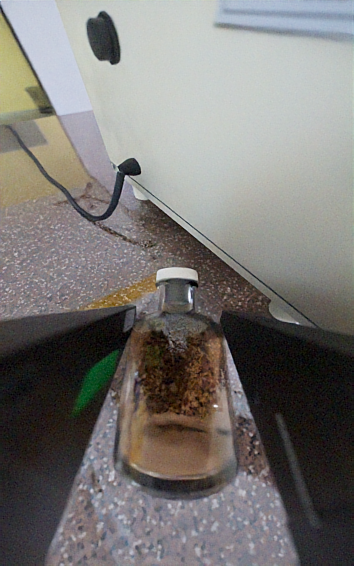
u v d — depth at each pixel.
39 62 1.063
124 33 0.064
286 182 0.052
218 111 0.055
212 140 0.063
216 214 0.088
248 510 0.078
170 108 0.069
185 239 0.167
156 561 0.071
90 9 0.069
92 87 0.105
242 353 0.072
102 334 0.055
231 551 0.073
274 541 0.074
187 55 0.052
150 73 0.066
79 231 0.172
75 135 0.292
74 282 0.141
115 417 0.096
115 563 0.071
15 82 2.440
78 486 0.082
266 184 0.057
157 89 0.068
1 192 0.206
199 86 0.054
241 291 0.137
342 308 0.064
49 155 0.255
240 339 0.075
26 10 0.791
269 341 0.054
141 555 0.072
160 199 0.129
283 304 0.091
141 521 0.077
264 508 0.079
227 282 0.142
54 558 0.072
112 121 0.112
